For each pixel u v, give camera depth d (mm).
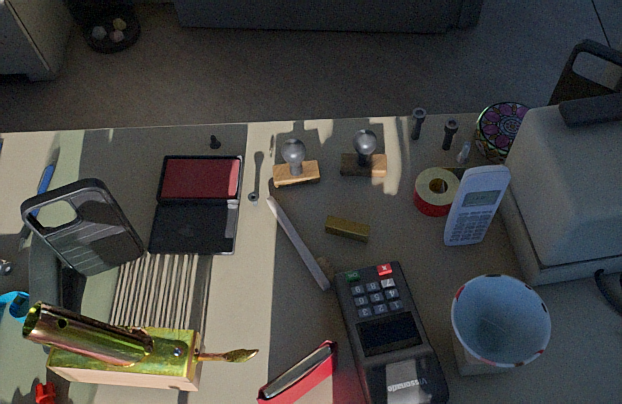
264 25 2215
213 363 662
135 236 692
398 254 719
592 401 619
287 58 2156
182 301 702
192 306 698
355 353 617
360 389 639
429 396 577
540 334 566
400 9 2090
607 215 546
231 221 752
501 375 638
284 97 2061
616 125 593
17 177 809
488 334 628
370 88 2061
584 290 683
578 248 601
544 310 569
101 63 2194
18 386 660
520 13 2211
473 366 603
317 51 2167
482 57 2108
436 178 737
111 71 2170
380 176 773
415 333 621
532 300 581
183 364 558
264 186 780
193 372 571
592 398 621
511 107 775
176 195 764
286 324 681
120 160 815
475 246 719
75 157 822
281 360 659
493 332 627
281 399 585
